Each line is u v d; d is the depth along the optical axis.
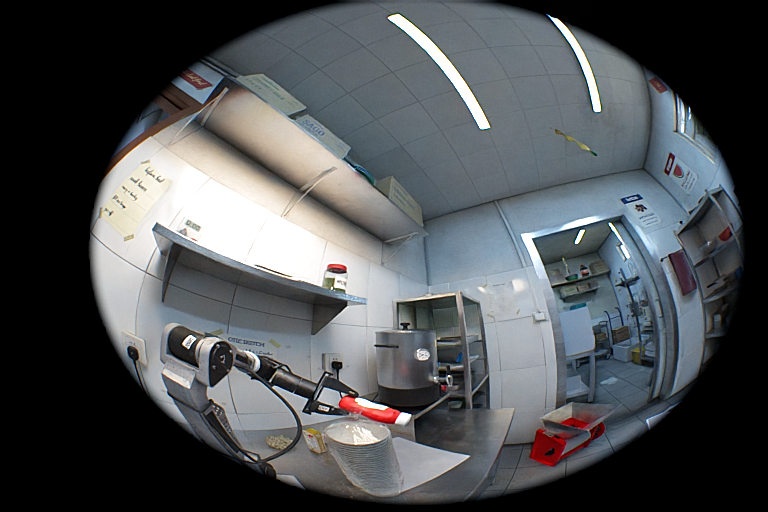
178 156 0.224
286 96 0.399
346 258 0.908
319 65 0.448
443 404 0.571
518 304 1.195
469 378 0.666
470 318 1.305
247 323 0.398
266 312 0.473
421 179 1.509
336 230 0.920
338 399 0.489
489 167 1.373
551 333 0.969
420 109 0.886
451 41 0.340
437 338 1.250
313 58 0.376
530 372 0.876
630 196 1.026
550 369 0.821
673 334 0.364
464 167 1.384
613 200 1.124
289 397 0.348
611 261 2.568
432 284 1.618
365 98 0.773
